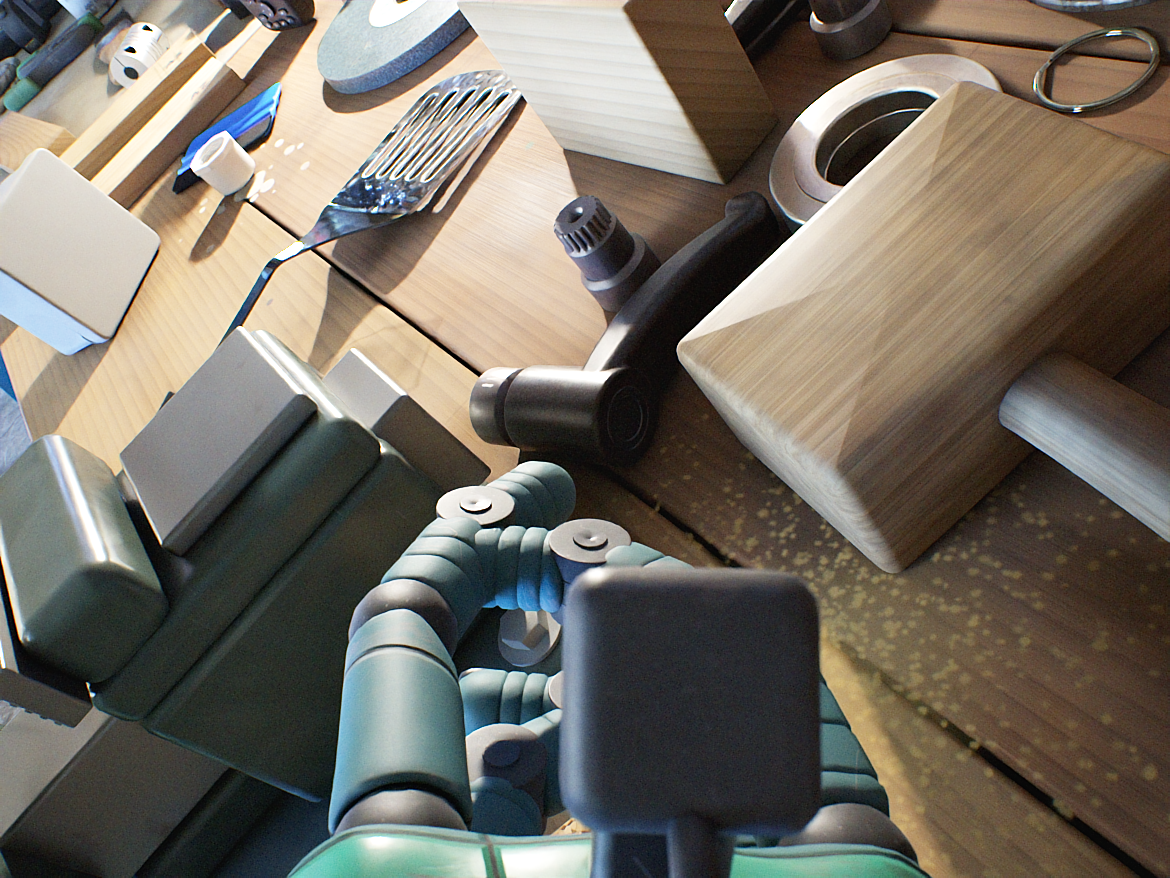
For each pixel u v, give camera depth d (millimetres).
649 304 353
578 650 68
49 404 682
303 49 802
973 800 236
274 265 524
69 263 667
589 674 68
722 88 393
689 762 66
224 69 822
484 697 210
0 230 635
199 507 268
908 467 247
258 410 278
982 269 247
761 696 67
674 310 356
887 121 372
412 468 289
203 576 265
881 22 404
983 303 242
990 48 374
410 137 587
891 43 406
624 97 408
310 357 523
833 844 125
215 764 314
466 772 146
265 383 284
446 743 146
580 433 337
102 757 292
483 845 121
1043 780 231
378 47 675
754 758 66
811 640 68
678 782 66
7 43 1499
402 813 132
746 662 67
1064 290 238
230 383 296
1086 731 231
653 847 82
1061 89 343
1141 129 316
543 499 215
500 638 318
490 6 421
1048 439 241
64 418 654
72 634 246
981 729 244
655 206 432
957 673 255
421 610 174
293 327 552
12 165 1045
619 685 67
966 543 272
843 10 399
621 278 391
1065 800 227
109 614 249
